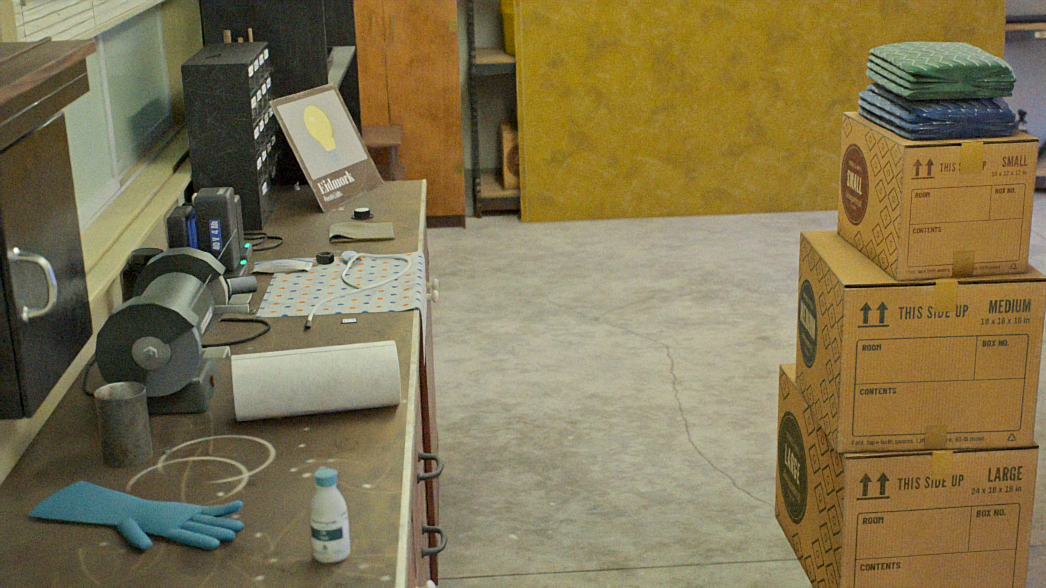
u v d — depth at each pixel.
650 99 6.877
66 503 1.942
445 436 4.439
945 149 2.956
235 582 1.744
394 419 2.238
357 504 1.947
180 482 2.030
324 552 1.780
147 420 2.100
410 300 2.820
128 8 3.073
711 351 5.130
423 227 3.393
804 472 3.502
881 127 3.133
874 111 3.152
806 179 7.018
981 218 3.014
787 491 3.684
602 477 4.119
